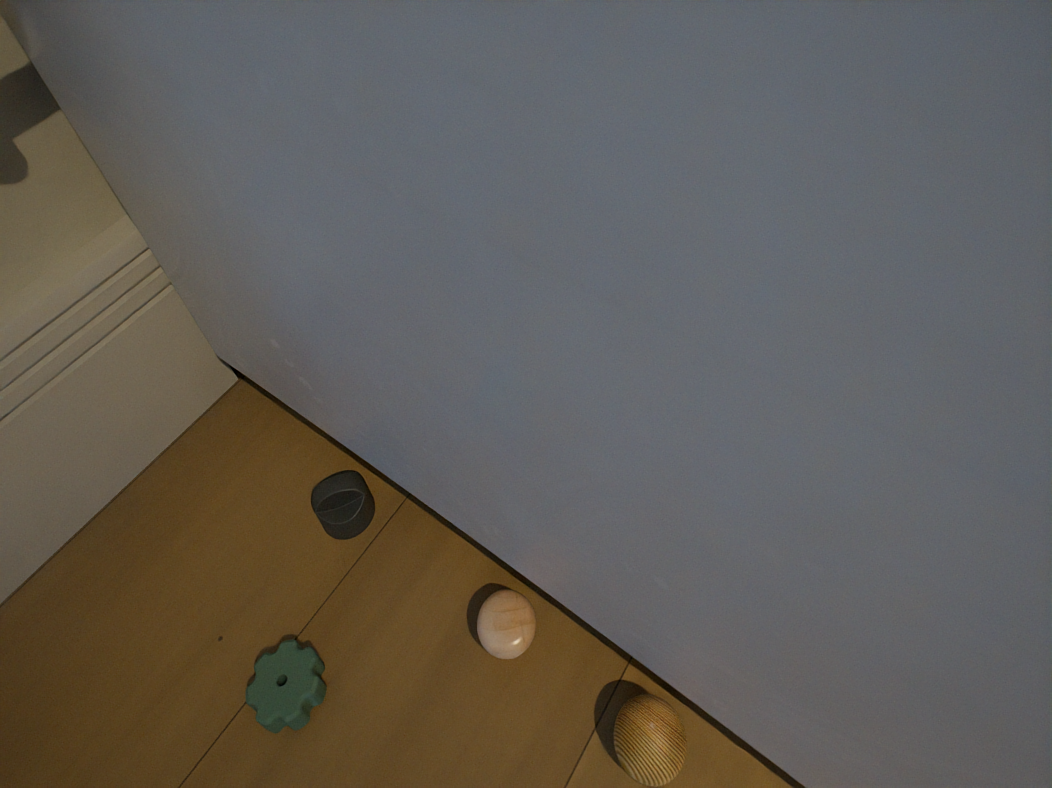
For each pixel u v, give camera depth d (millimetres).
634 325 199
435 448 368
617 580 327
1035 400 140
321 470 527
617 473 261
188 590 483
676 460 231
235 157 292
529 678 430
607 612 363
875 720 259
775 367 176
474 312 251
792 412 182
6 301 435
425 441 371
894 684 236
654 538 276
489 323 249
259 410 565
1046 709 197
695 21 132
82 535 515
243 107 261
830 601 228
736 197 151
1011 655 192
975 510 167
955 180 122
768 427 192
